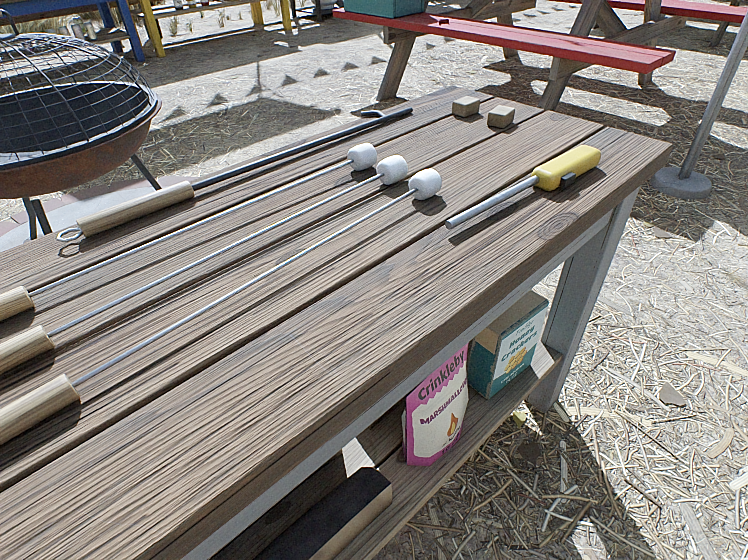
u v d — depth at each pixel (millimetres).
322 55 3564
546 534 818
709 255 1436
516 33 1970
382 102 2653
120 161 1215
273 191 531
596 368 1105
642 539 804
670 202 1693
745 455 917
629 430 973
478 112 759
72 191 1920
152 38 3628
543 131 687
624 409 1013
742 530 807
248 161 637
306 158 638
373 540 637
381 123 732
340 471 719
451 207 523
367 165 591
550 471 909
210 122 2497
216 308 403
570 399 1039
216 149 2206
